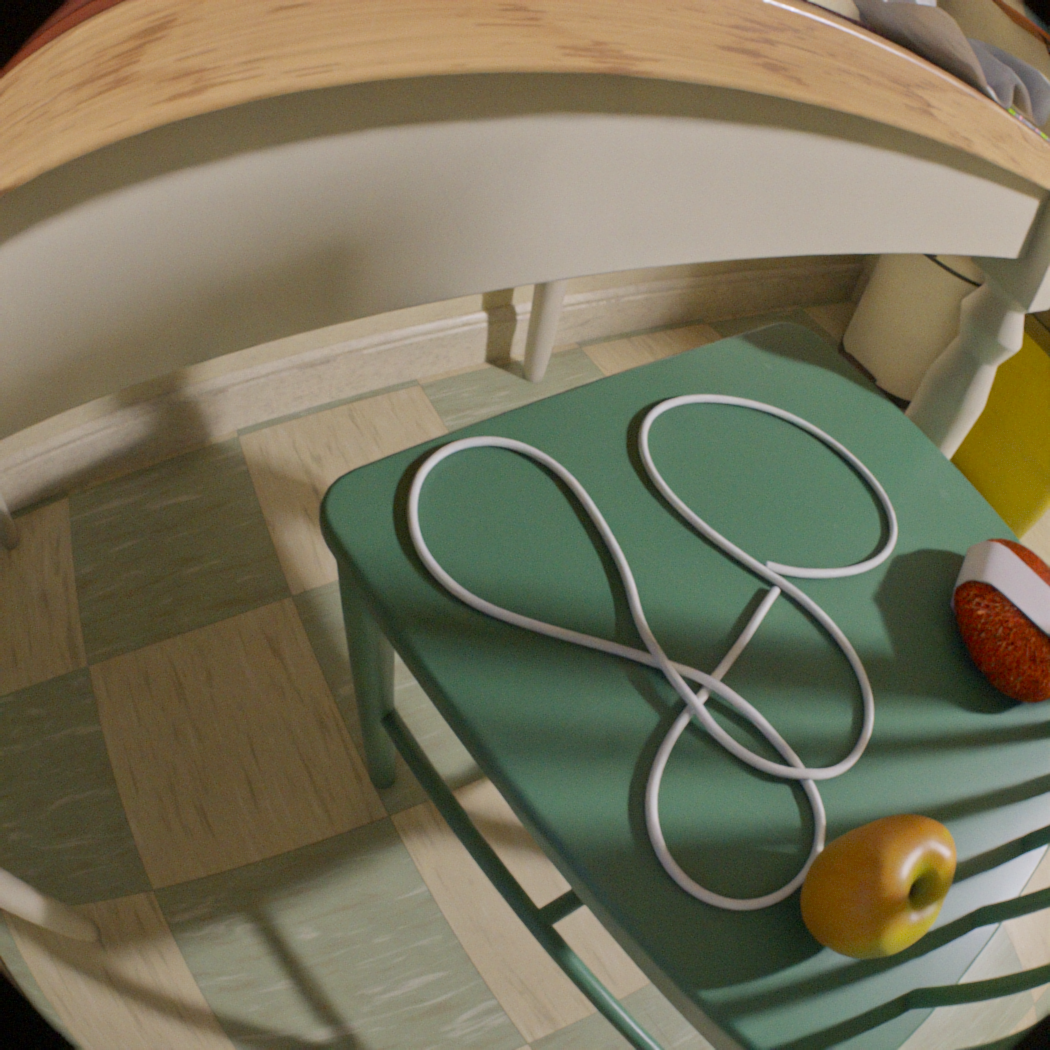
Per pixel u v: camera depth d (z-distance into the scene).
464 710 0.301
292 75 0.084
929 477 0.457
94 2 0.068
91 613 0.755
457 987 0.572
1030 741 0.324
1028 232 0.342
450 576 0.344
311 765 0.704
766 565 0.376
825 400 0.489
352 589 0.393
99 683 0.700
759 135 0.192
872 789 0.299
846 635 0.357
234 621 0.796
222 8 0.066
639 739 0.305
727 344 0.510
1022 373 0.970
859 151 0.216
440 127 0.145
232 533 0.875
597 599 0.349
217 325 0.155
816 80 0.132
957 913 0.252
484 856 0.485
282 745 0.712
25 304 0.114
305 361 0.973
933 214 0.273
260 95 0.085
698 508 0.398
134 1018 0.432
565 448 0.411
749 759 0.300
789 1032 0.214
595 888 0.259
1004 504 1.101
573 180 0.177
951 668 0.352
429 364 1.106
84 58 0.056
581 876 0.263
